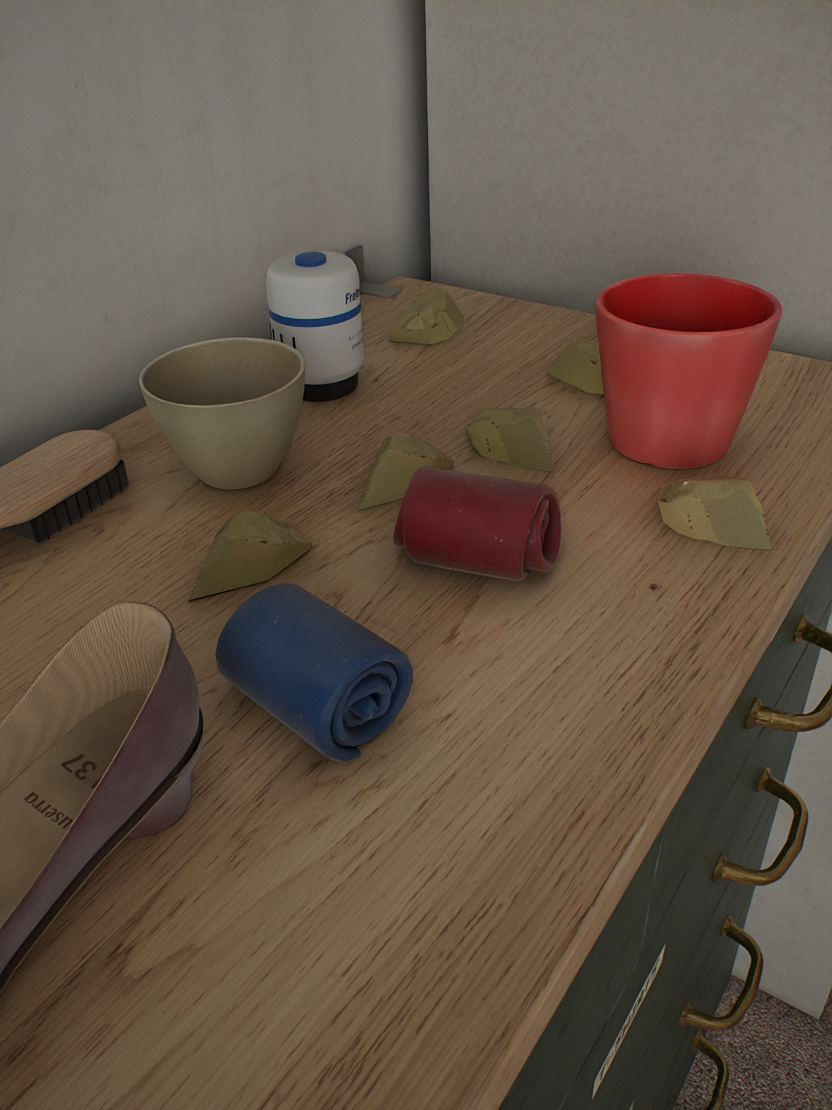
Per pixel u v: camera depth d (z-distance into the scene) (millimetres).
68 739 379
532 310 840
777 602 497
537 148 845
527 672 459
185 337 748
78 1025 323
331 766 415
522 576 508
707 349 547
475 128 870
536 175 858
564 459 625
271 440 578
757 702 601
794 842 713
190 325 749
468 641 479
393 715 427
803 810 738
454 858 374
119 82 632
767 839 988
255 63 723
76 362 671
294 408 580
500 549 496
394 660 412
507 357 760
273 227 792
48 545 563
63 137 611
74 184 627
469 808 393
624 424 605
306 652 408
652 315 635
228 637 432
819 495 579
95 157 634
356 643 408
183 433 563
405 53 863
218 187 730
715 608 494
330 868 372
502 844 378
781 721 595
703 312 630
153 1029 322
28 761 371
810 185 735
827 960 1131
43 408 660
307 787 405
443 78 864
